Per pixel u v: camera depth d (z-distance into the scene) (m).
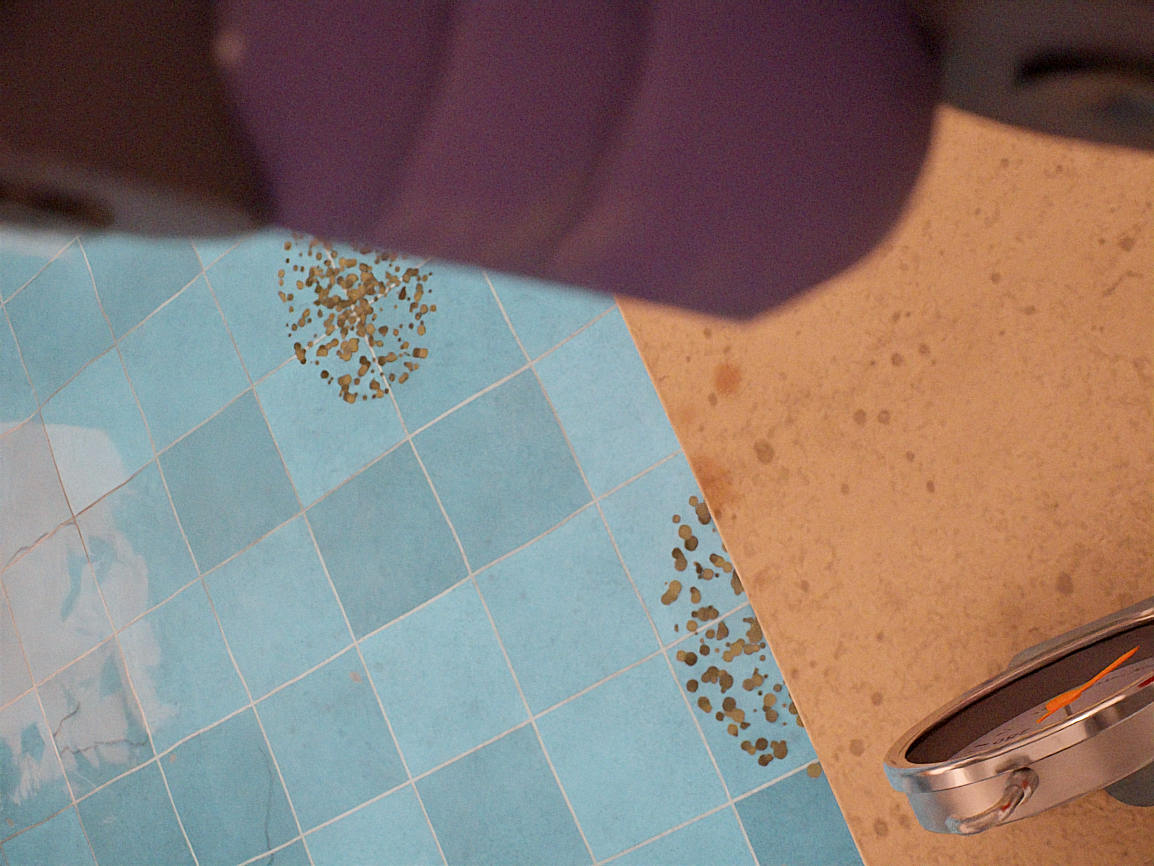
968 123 0.358
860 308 0.373
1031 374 0.345
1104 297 0.335
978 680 0.346
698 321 0.401
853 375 0.373
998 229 0.352
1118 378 0.332
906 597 0.359
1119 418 0.331
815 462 0.377
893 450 0.365
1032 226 0.347
